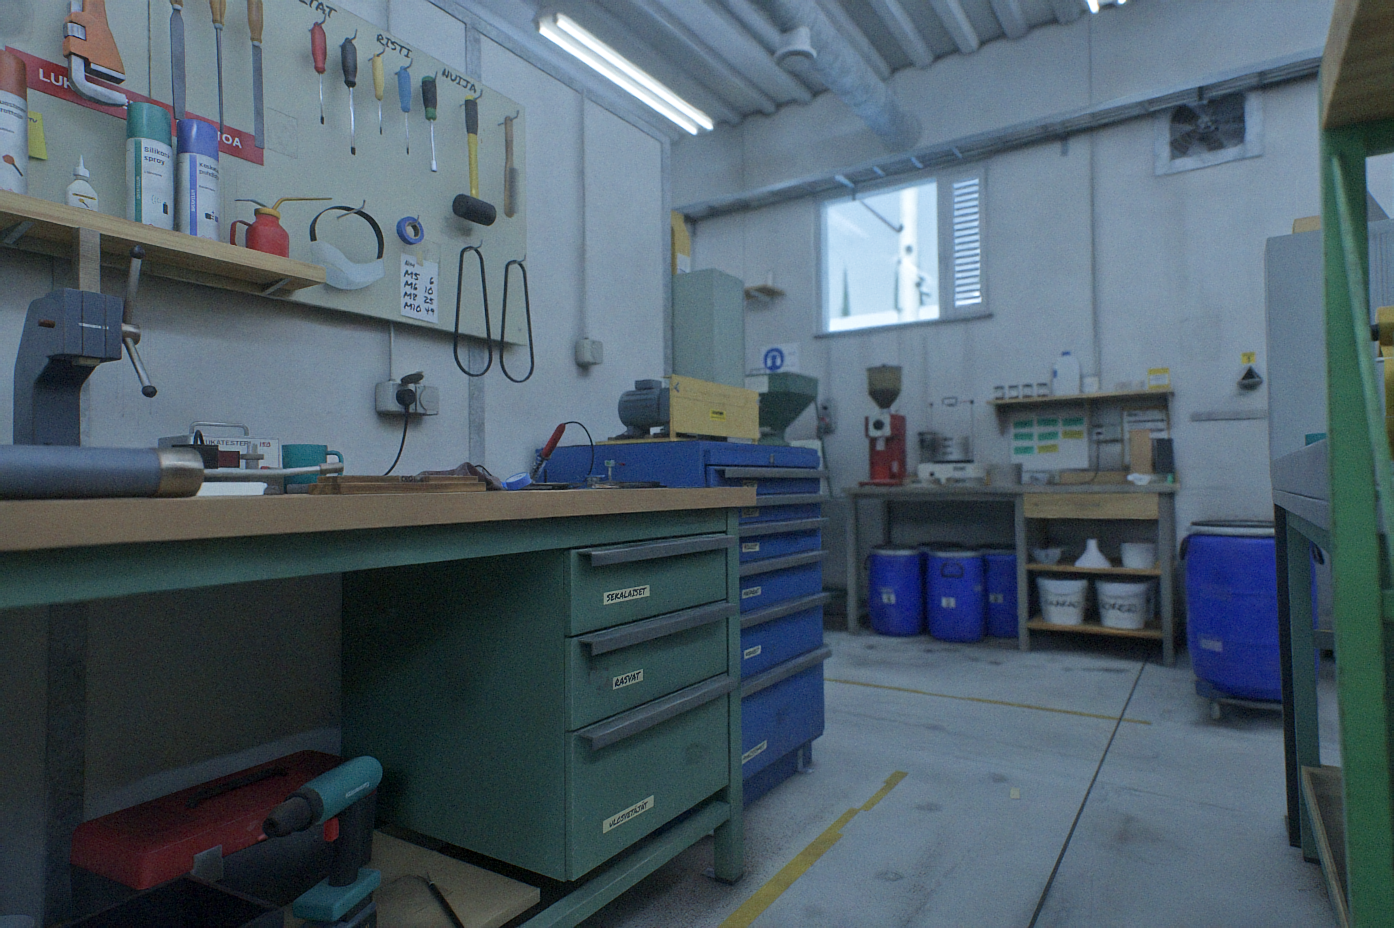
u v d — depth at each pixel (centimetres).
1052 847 196.7
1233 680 291.6
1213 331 434.7
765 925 163.2
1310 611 189.6
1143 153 454.2
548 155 240.3
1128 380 455.9
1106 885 178.6
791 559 228.9
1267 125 424.1
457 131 205.6
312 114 172.9
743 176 595.4
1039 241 482.6
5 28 130.6
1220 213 434.2
